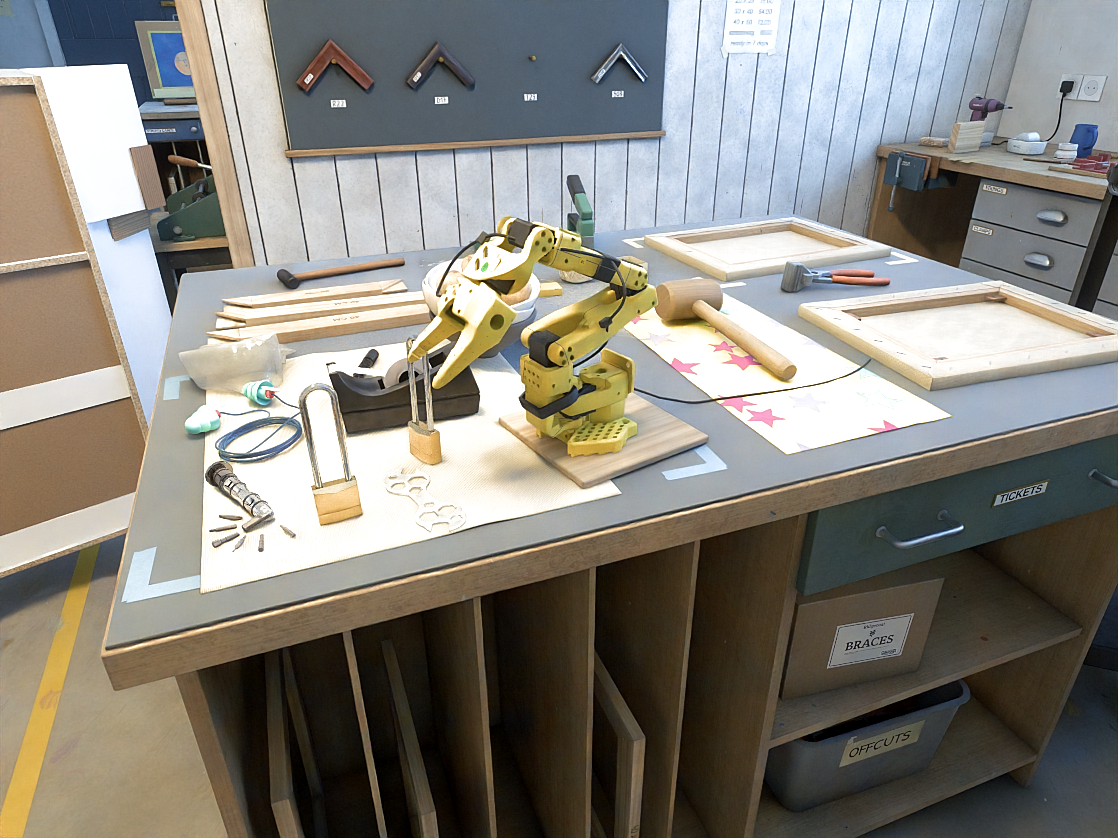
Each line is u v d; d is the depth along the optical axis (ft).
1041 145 8.660
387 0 6.835
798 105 8.894
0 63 21.359
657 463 2.639
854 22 8.693
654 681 3.358
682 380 3.257
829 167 9.433
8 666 5.730
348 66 6.904
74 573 6.690
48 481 5.890
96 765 4.960
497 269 2.223
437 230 7.966
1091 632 4.180
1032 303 3.956
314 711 4.234
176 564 2.154
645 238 5.263
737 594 3.396
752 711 3.456
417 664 4.363
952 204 10.305
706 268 4.655
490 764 2.873
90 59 22.036
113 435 6.079
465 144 7.620
